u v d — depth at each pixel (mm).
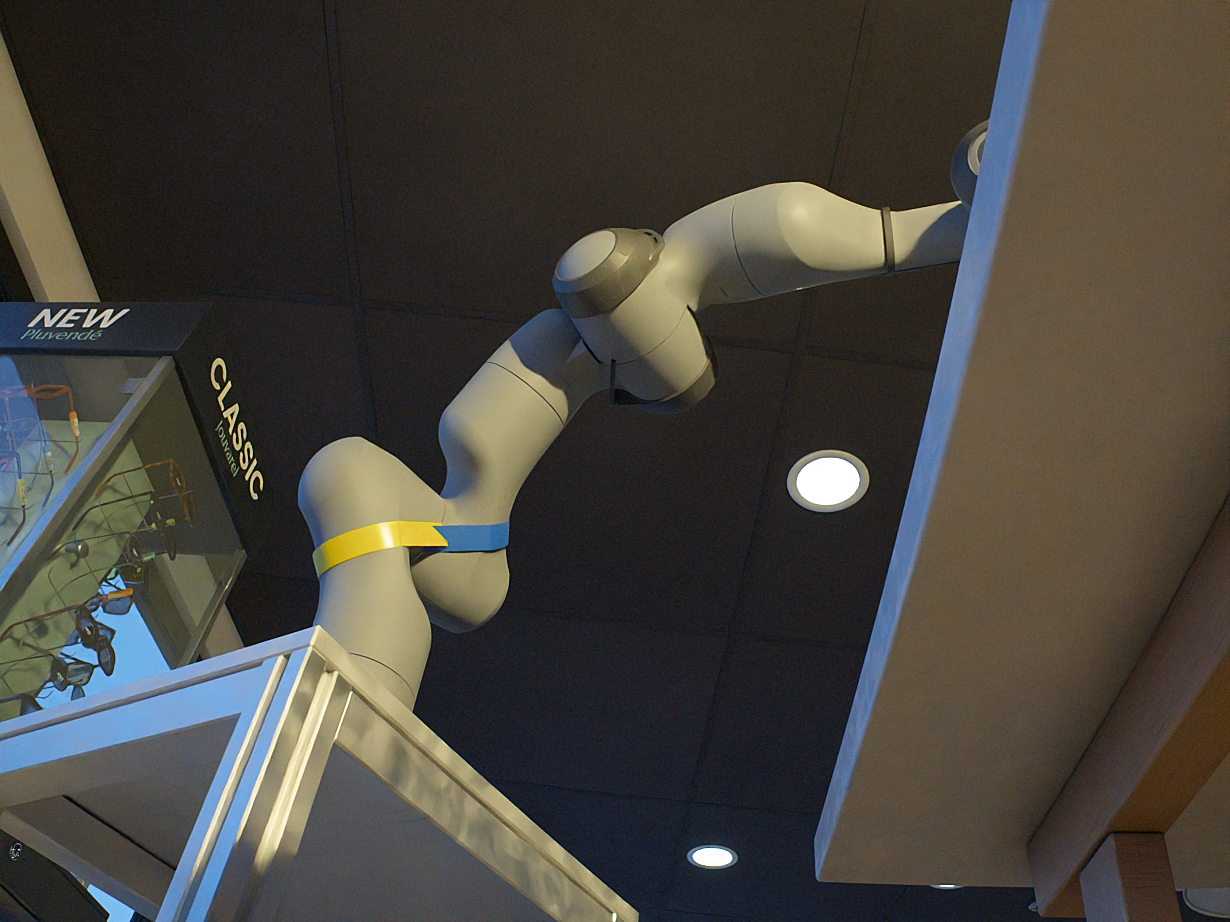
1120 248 349
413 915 770
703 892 4669
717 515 2923
